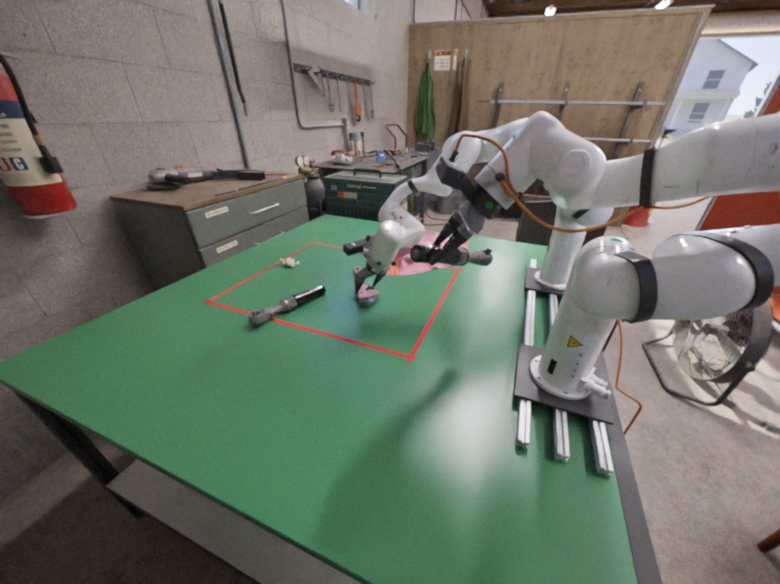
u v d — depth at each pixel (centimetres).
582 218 82.7
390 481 49.5
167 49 131.7
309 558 78.9
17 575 92.4
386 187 178.8
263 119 187.6
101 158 117.7
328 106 246.9
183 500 89.9
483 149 86.9
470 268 118.5
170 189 130.9
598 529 44.3
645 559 41.6
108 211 122.9
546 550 42.0
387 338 80.8
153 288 145.0
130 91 122.4
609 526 44.7
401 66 368.3
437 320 88.3
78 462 121.9
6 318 102.1
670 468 124.8
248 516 45.0
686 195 39.4
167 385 65.6
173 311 89.4
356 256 126.1
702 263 37.4
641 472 123.1
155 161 135.6
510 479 50.1
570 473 51.2
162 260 129.3
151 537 101.2
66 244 112.8
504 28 340.4
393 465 51.7
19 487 113.2
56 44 101.1
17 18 92.6
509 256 129.3
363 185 182.8
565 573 40.0
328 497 47.2
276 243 136.6
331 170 237.2
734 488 118.5
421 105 395.4
